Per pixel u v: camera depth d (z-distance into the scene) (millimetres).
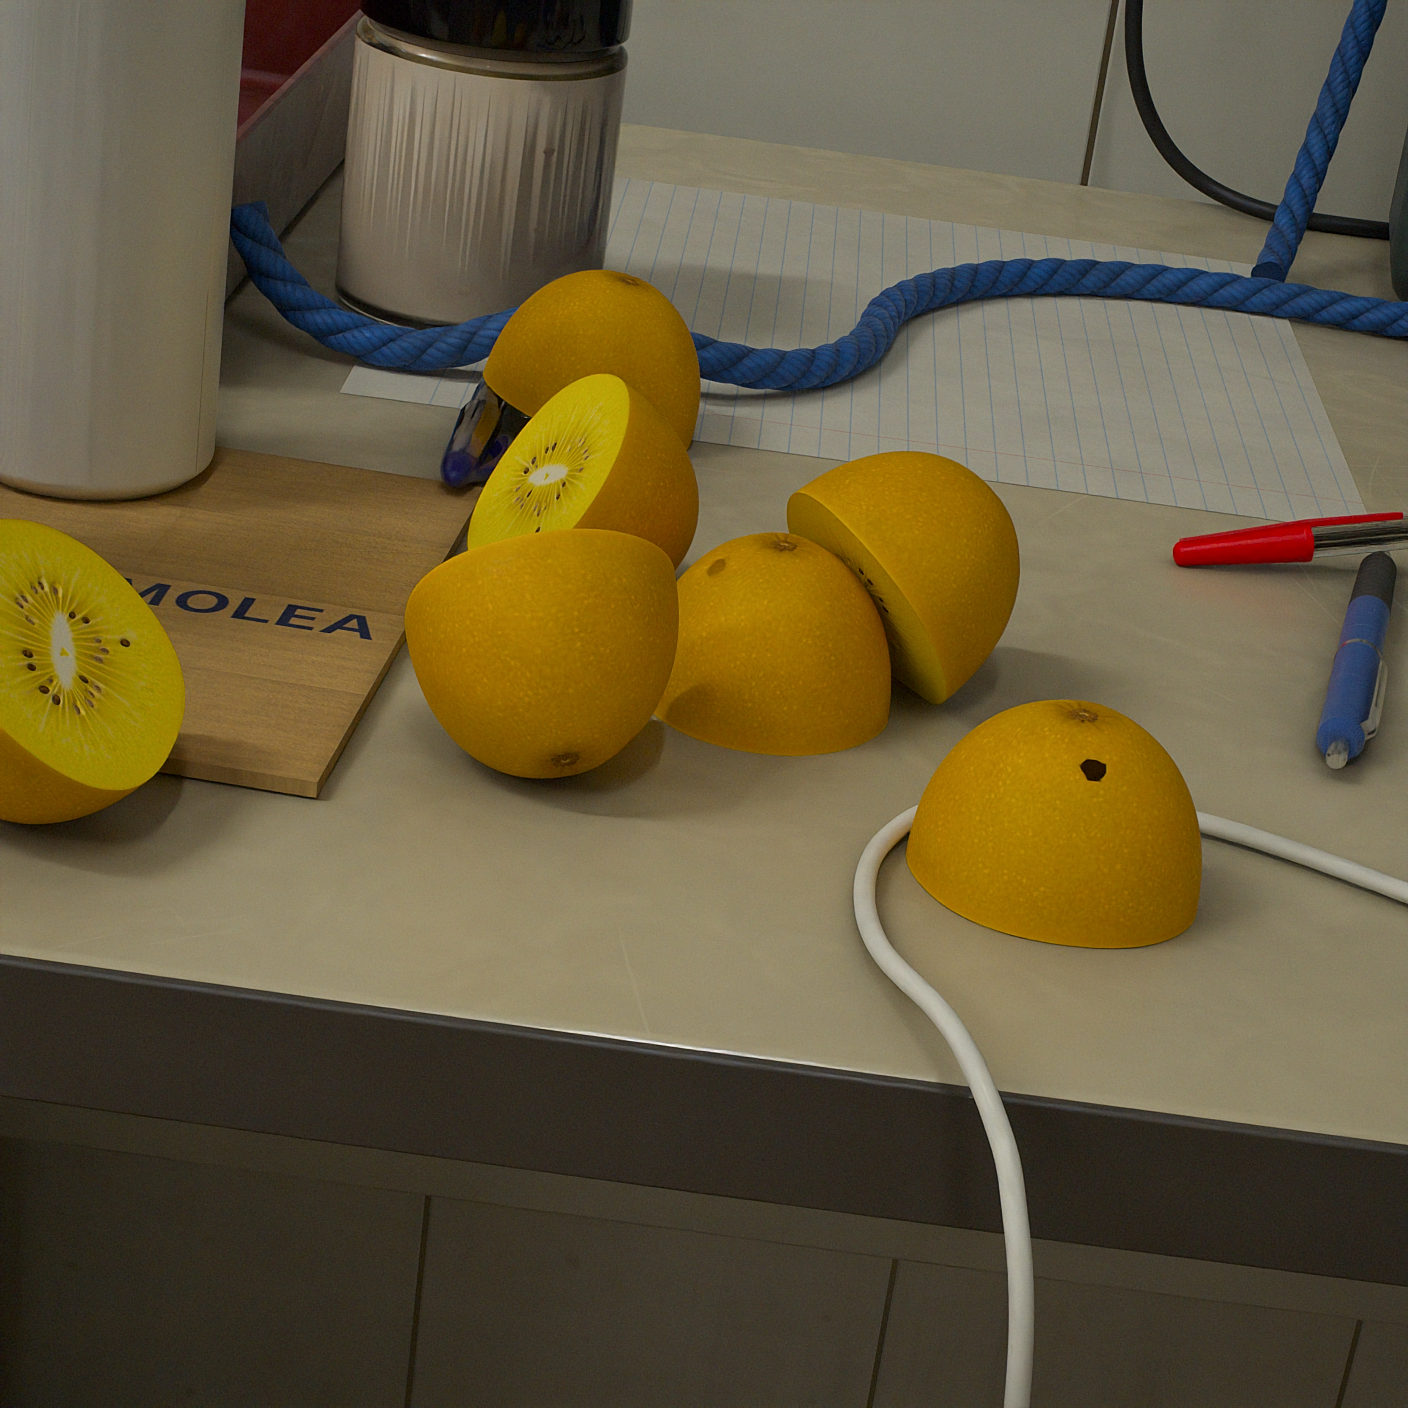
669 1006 520
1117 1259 1202
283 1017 509
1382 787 642
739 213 998
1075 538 757
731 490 757
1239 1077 522
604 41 818
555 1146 516
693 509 662
